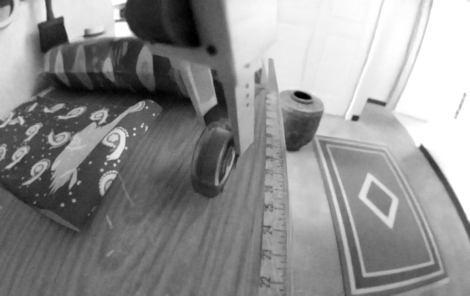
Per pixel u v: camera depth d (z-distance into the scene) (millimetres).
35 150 223
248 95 145
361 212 1195
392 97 2510
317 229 1107
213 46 91
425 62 1988
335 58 1809
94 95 372
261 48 108
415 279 763
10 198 160
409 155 1751
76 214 153
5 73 268
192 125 304
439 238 955
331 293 801
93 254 142
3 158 199
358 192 1335
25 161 204
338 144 1787
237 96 134
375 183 1410
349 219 1154
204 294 131
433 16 1529
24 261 113
